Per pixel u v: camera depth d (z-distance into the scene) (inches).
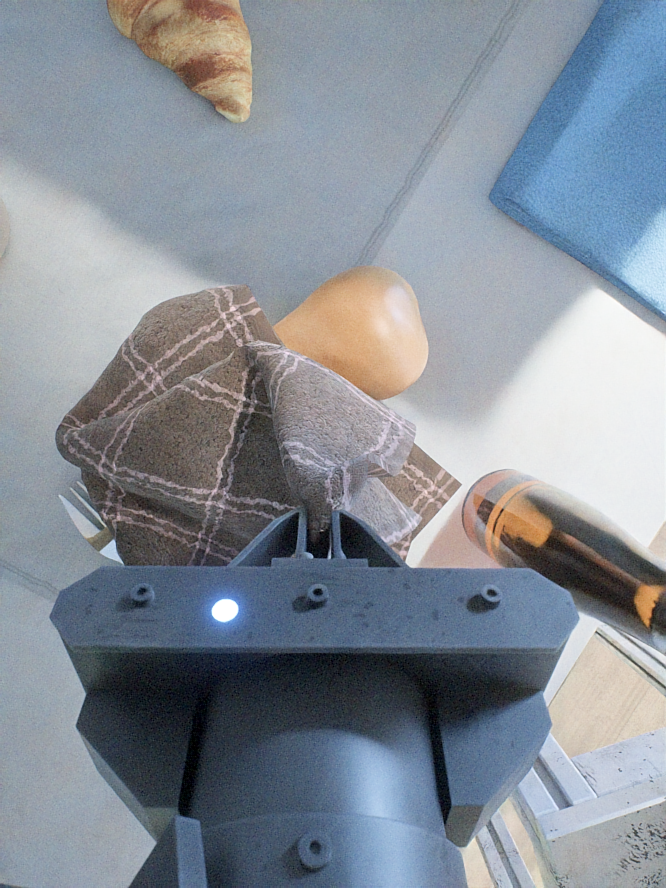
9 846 13.44
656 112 12.73
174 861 3.71
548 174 12.40
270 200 12.65
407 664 5.41
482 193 13.01
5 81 12.06
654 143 12.79
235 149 12.51
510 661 5.41
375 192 12.80
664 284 13.00
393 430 9.90
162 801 4.84
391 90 12.65
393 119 12.70
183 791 5.03
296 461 8.45
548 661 5.41
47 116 12.17
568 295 13.35
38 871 13.54
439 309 13.15
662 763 13.88
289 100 12.51
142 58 12.22
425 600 4.99
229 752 4.79
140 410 11.09
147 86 12.27
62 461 12.78
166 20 11.04
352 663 5.22
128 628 4.70
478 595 5.05
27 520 12.83
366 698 5.01
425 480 13.29
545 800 13.69
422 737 5.18
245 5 12.28
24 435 12.67
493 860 27.44
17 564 12.89
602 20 12.39
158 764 5.07
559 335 13.41
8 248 12.33
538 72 12.88
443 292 13.13
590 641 52.17
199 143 12.44
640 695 52.95
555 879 12.90
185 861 3.71
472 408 13.40
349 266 12.89
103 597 4.94
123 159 12.35
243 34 11.53
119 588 5.01
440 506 13.37
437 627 4.78
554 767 14.60
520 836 53.22
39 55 12.06
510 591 5.09
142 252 12.54
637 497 13.88
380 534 9.72
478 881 53.28
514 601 5.01
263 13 12.32
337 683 5.03
